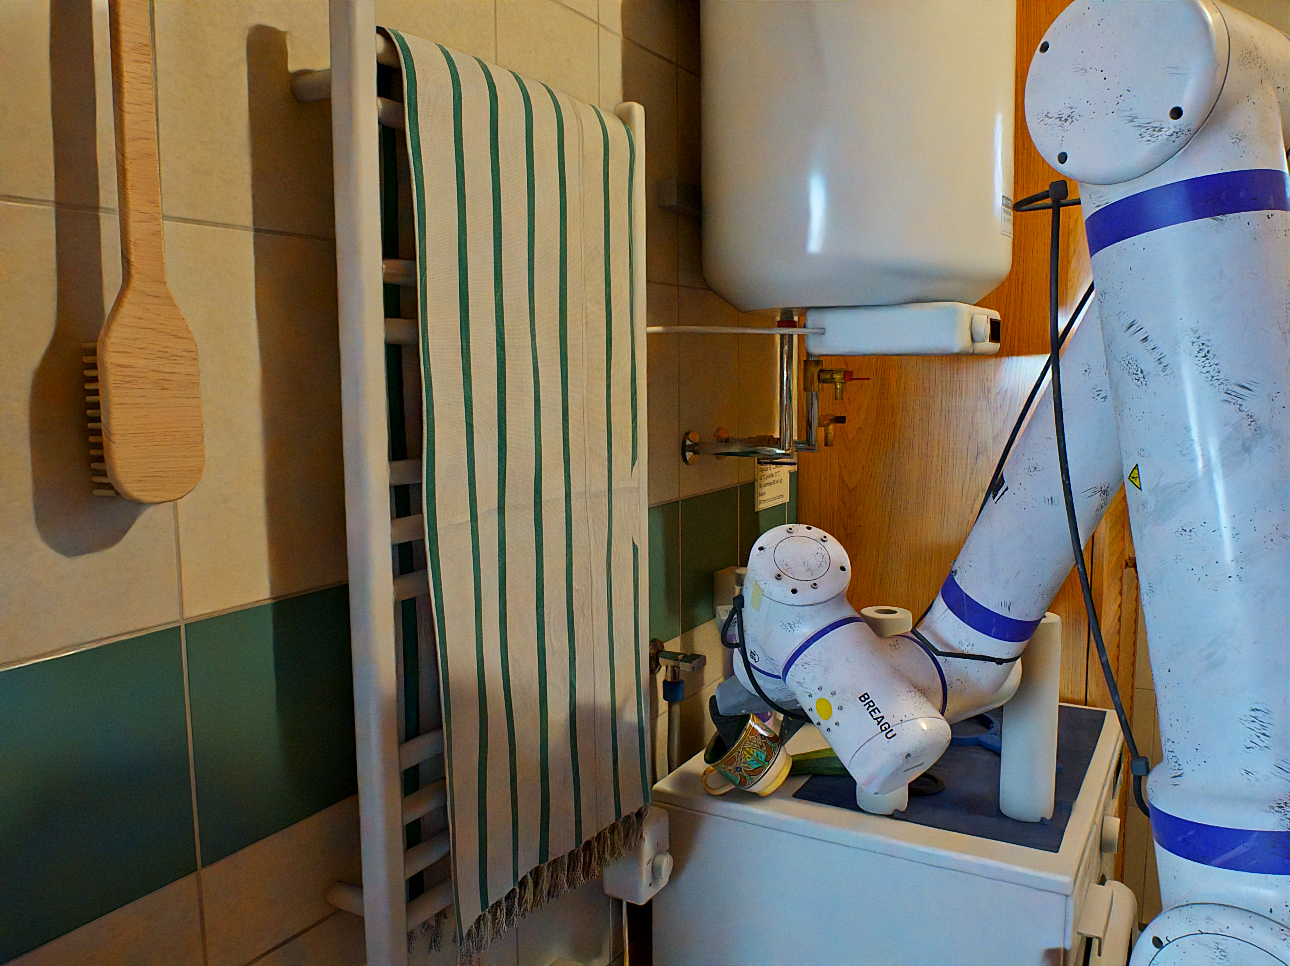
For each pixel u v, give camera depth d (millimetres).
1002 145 1225
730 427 1586
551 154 990
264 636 828
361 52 788
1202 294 633
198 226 758
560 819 1046
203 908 787
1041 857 1100
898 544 1754
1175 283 641
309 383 859
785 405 1377
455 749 892
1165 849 670
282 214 825
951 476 1697
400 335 848
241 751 812
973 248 1198
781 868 1223
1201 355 634
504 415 945
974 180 1190
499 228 928
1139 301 660
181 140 742
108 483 706
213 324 774
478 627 917
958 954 1121
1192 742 653
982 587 960
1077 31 665
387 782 850
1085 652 1615
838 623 966
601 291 1082
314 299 859
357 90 788
